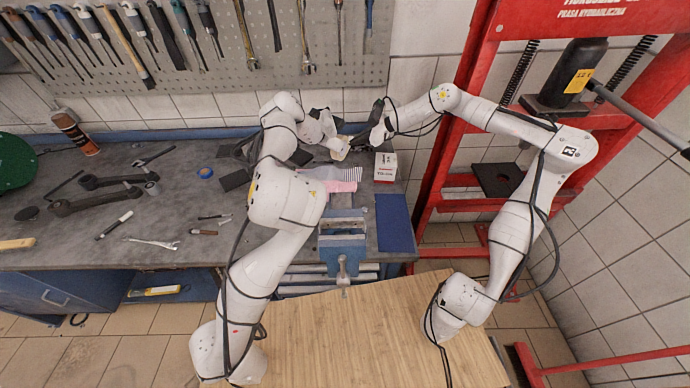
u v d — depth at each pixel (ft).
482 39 2.397
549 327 4.729
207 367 1.606
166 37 3.037
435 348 2.568
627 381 3.586
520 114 1.923
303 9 2.858
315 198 1.197
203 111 3.993
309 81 3.580
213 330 1.779
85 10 2.865
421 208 4.443
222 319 1.457
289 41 3.195
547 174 2.043
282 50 3.273
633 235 3.457
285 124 1.645
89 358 4.667
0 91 3.723
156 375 4.456
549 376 4.243
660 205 3.153
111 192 3.488
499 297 1.935
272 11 2.955
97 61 3.356
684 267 2.947
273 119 1.687
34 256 2.855
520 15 1.992
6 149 3.300
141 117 4.070
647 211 3.290
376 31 3.119
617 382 3.721
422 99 2.420
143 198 3.390
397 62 3.459
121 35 3.033
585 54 2.294
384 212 3.074
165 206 3.281
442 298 1.969
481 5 2.247
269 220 1.141
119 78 3.527
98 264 2.763
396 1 2.953
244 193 3.383
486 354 2.518
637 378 3.465
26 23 3.026
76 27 3.061
